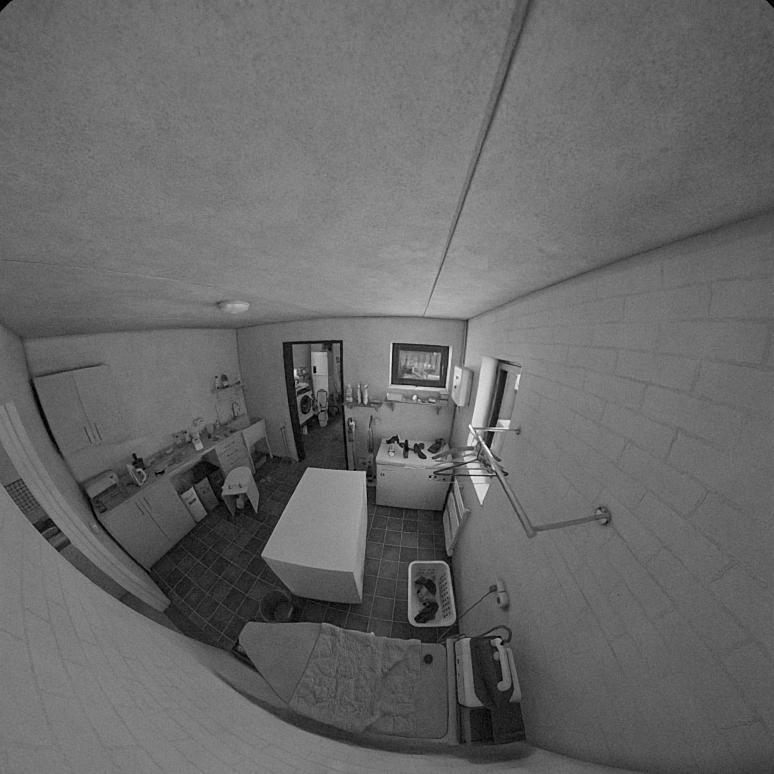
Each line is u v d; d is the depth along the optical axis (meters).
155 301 0.569
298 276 0.753
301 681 0.243
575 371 0.494
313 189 0.242
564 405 0.548
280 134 0.109
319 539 0.967
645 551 0.138
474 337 1.733
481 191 0.229
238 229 0.311
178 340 1.545
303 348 4.797
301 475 2.743
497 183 0.197
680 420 0.138
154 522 0.874
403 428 2.583
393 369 2.543
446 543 1.566
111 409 0.711
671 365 0.161
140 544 0.662
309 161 0.171
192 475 1.728
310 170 0.191
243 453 2.333
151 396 1.253
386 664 0.350
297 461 3.091
